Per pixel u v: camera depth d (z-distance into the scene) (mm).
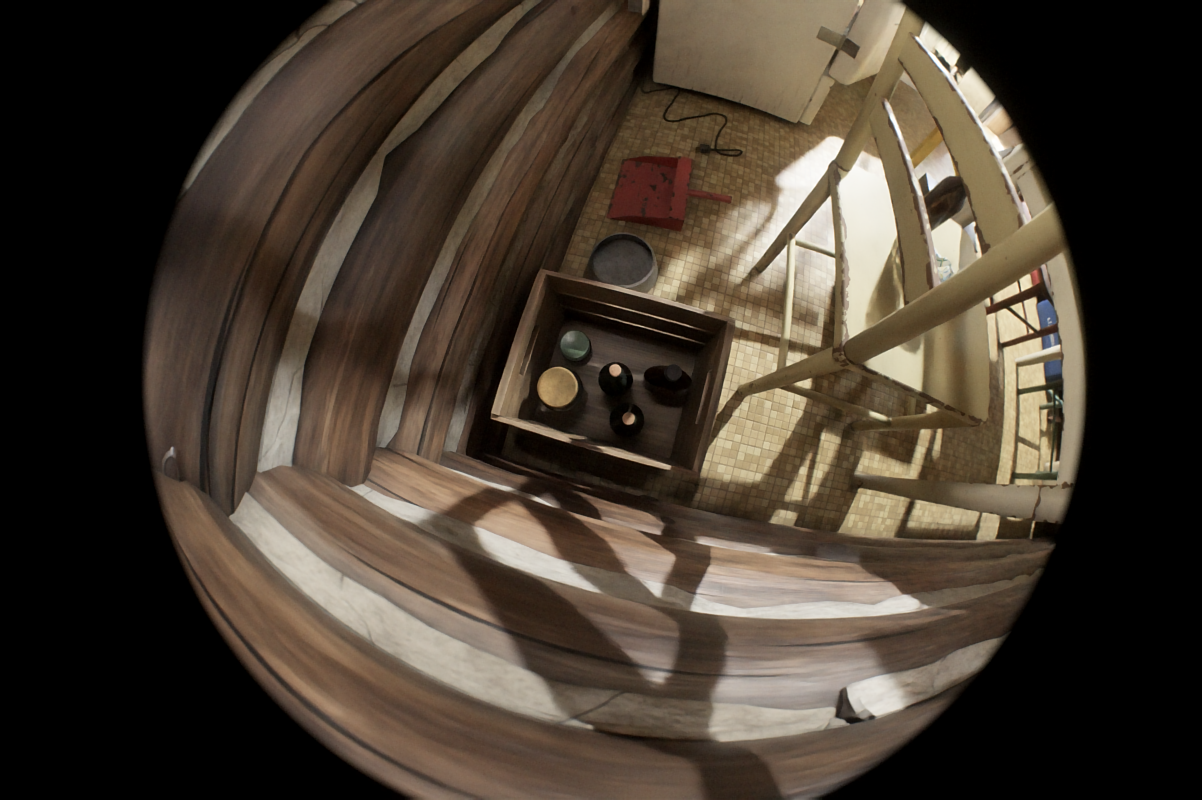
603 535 361
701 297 867
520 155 490
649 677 151
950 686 91
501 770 54
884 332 292
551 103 508
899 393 824
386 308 302
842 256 410
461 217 416
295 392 220
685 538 507
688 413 731
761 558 372
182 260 76
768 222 905
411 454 410
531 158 513
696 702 132
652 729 111
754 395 828
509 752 65
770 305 864
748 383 762
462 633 152
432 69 219
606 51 591
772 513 782
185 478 88
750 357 843
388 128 223
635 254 875
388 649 114
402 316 336
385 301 298
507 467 685
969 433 796
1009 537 707
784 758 68
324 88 120
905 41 157
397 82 184
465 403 599
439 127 287
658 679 150
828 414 818
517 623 171
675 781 60
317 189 167
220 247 101
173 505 61
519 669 138
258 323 153
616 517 523
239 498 144
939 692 91
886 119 263
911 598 278
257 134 93
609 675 150
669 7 625
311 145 140
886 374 382
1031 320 868
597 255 875
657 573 320
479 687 119
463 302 469
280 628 65
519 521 343
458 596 175
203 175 70
